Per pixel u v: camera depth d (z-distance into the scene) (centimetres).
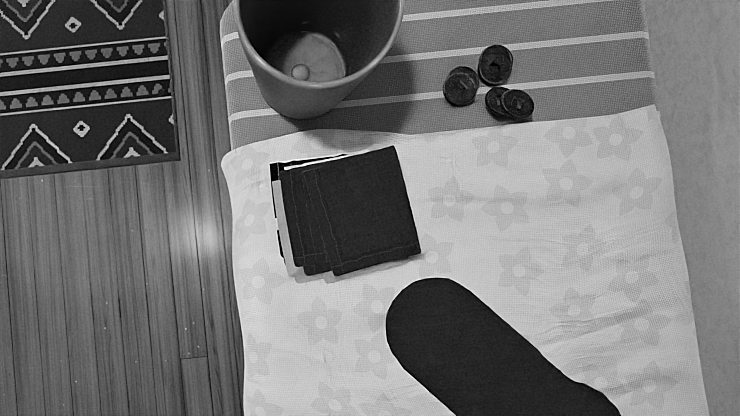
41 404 121.6
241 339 122.3
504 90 33.6
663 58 39.1
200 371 122.0
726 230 35.4
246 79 34.2
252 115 34.0
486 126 34.0
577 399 32.6
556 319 33.1
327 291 33.2
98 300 122.8
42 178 124.3
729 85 34.1
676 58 38.0
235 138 34.3
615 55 34.2
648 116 33.4
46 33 125.6
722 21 34.1
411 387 32.9
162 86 124.9
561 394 32.6
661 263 33.0
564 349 33.0
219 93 125.3
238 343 122.3
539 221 33.4
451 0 34.4
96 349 122.2
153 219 123.8
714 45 34.9
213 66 125.7
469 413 32.5
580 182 33.5
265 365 32.6
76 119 124.5
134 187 124.2
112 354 122.2
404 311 32.9
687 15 36.7
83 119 124.5
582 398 32.6
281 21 32.0
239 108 34.2
